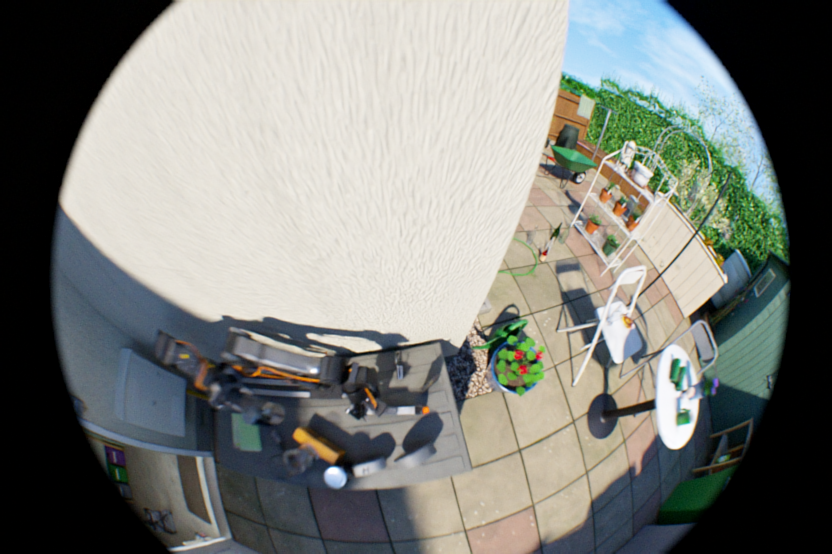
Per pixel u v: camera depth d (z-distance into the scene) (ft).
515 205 1.249
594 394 3.538
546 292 5.378
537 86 0.627
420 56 0.516
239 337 1.272
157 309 1.113
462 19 0.377
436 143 0.857
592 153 12.227
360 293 1.680
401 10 0.332
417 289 1.801
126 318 0.939
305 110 0.596
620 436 2.670
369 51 0.466
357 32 0.386
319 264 1.321
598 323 3.211
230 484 1.936
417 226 1.252
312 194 0.923
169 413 1.456
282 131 0.631
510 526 1.941
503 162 0.984
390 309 1.984
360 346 2.623
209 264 1.019
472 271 1.756
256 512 1.675
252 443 1.683
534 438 3.187
